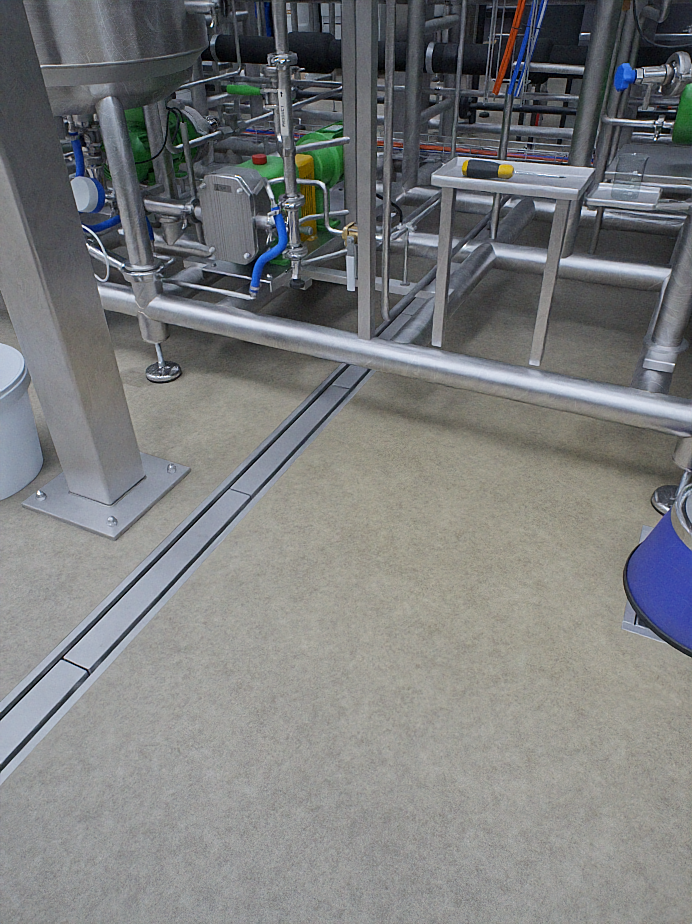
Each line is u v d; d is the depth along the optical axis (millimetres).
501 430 1712
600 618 1232
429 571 1330
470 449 1650
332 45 2576
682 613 1159
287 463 1619
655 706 1091
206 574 1335
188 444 1689
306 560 1360
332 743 1048
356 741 1050
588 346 2058
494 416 1764
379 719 1079
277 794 988
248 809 972
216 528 1442
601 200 1250
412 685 1126
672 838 935
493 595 1278
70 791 1000
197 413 1802
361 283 1498
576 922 858
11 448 1489
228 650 1190
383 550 1379
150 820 964
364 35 1223
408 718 1079
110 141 1570
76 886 901
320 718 1082
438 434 1704
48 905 885
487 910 869
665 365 1417
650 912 867
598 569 1327
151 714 1094
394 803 974
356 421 1758
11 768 1030
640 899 878
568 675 1138
